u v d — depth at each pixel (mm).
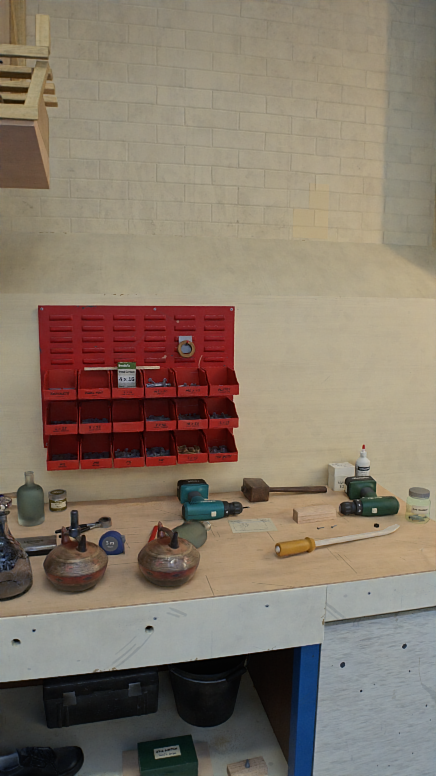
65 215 2122
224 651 1403
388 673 1559
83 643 1315
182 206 2214
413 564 1538
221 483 2118
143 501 2011
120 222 2171
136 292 1942
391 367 2199
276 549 1564
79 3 2007
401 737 1612
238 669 1838
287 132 2257
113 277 1982
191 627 1371
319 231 2352
